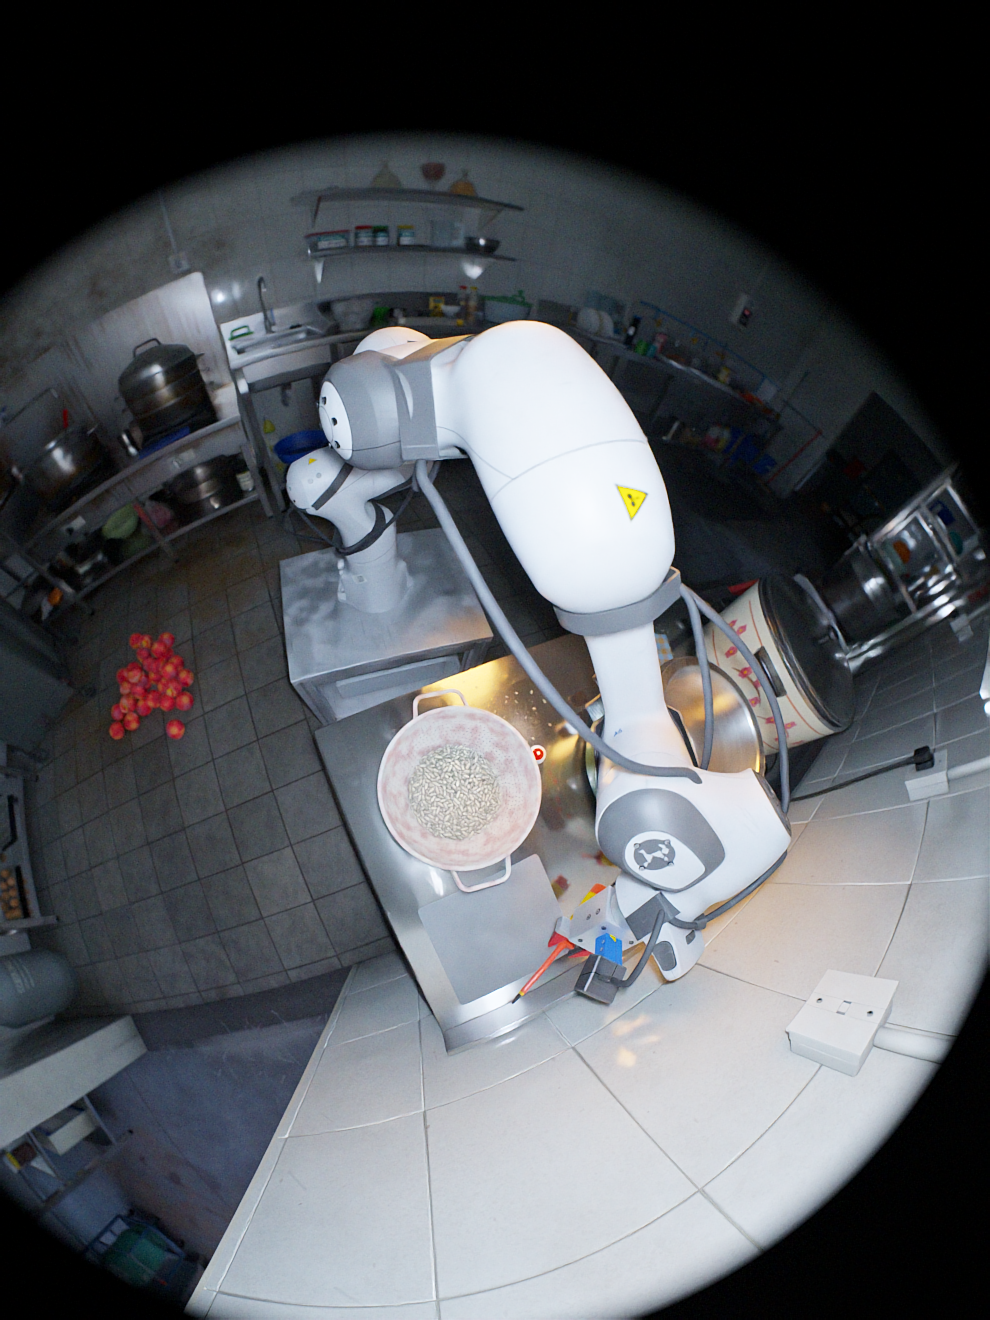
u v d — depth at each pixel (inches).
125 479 32.99
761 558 64.09
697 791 7.66
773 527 72.20
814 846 11.94
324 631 29.18
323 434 51.26
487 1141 7.59
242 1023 34.56
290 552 54.79
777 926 9.71
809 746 22.24
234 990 36.01
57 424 24.59
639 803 8.19
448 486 60.84
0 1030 16.52
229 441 37.76
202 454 37.37
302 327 32.02
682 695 17.54
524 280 30.05
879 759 11.16
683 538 61.49
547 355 3.76
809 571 28.21
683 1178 2.61
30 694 33.88
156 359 21.22
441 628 29.46
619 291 29.09
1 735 31.29
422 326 29.21
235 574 53.53
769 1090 3.41
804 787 18.29
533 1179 5.08
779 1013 5.73
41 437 24.11
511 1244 2.69
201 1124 27.64
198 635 49.98
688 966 8.54
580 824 20.19
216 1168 24.24
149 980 35.00
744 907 12.96
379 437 6.88
